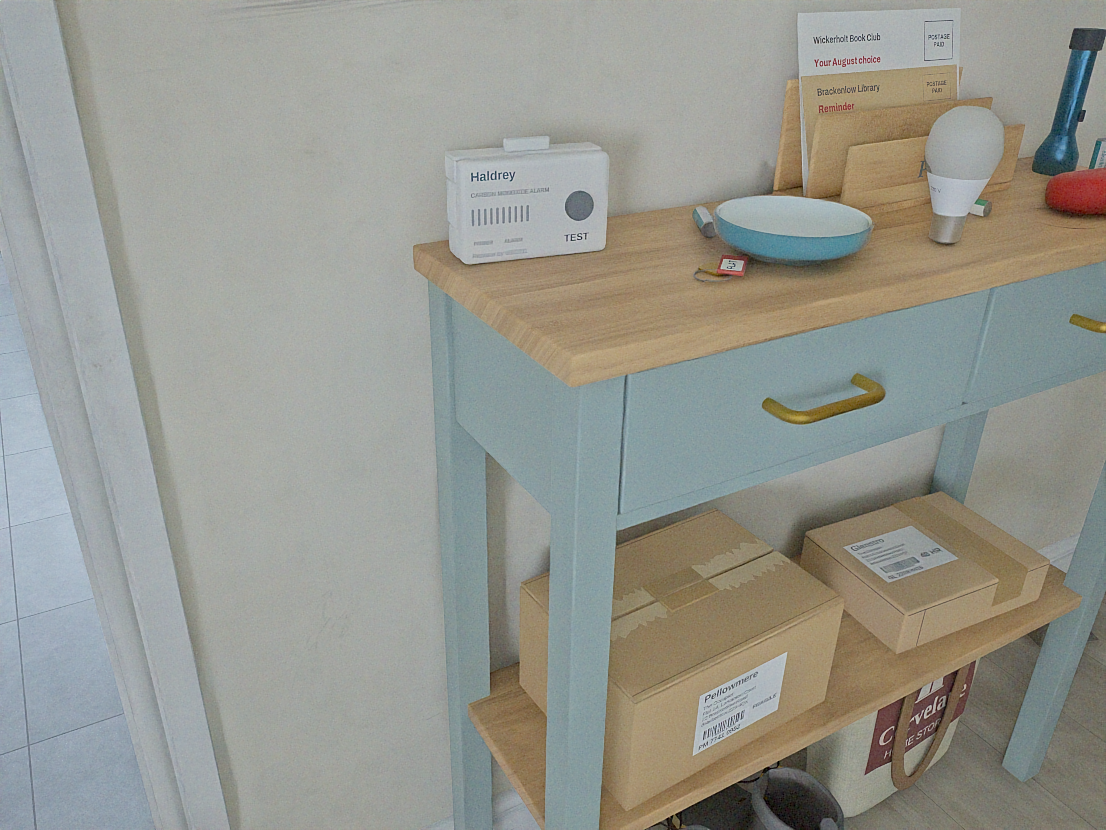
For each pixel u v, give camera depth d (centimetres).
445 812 108.1
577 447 59.4
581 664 68.3
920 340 73.0
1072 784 126.2
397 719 97.9
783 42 86.9
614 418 59.8
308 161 69.2
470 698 94.5
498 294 64.2
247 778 90.9
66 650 145.9
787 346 65.4
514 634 101.6
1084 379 142.3
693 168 87.7
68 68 57.8
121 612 75.0
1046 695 119.8
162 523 73.5
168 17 60.8
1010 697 140.5
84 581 161.4
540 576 92.0
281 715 89.8
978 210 84.4
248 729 88.4
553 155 68.6
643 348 57.5
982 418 122.0
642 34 79.0
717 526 100.4
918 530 113.6
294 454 78.8
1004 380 81.6
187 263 67.9
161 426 71.9
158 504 72.6
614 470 61.7
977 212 84.7
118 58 60.3
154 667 79.0
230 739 87.8
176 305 68.7
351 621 89.3
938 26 92.6
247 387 74.2
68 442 67.5
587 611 66.2
